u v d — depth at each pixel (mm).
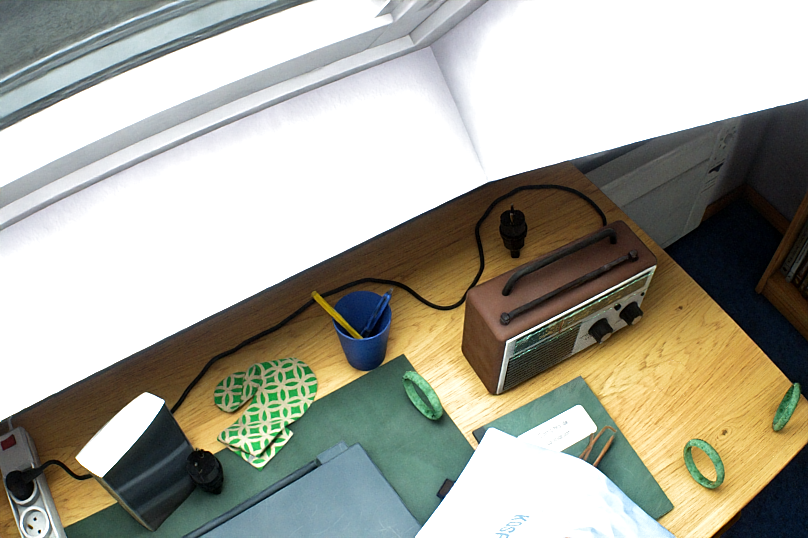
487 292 846
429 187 750
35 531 753
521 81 635
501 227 1018
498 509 781
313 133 706
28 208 572
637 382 927
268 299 1021
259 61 558
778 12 360
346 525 787
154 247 648
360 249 1079
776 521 1499
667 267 1051
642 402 908
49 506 777
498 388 895
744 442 862
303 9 572
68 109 502
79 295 621
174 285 654
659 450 863
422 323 994
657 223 1730
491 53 657
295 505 802
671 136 1544
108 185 633
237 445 858
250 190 683
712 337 969
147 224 646
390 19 599
